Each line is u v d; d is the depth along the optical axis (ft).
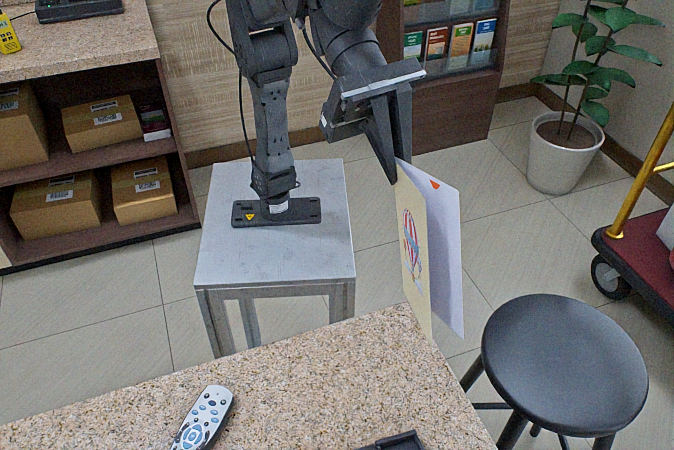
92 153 6.584
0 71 5.275
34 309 6.854
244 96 8.429
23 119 6.049
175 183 8.070
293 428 2.677
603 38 7.140
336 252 3.456
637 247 6.327
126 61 5.637
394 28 7.828
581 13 9.020
